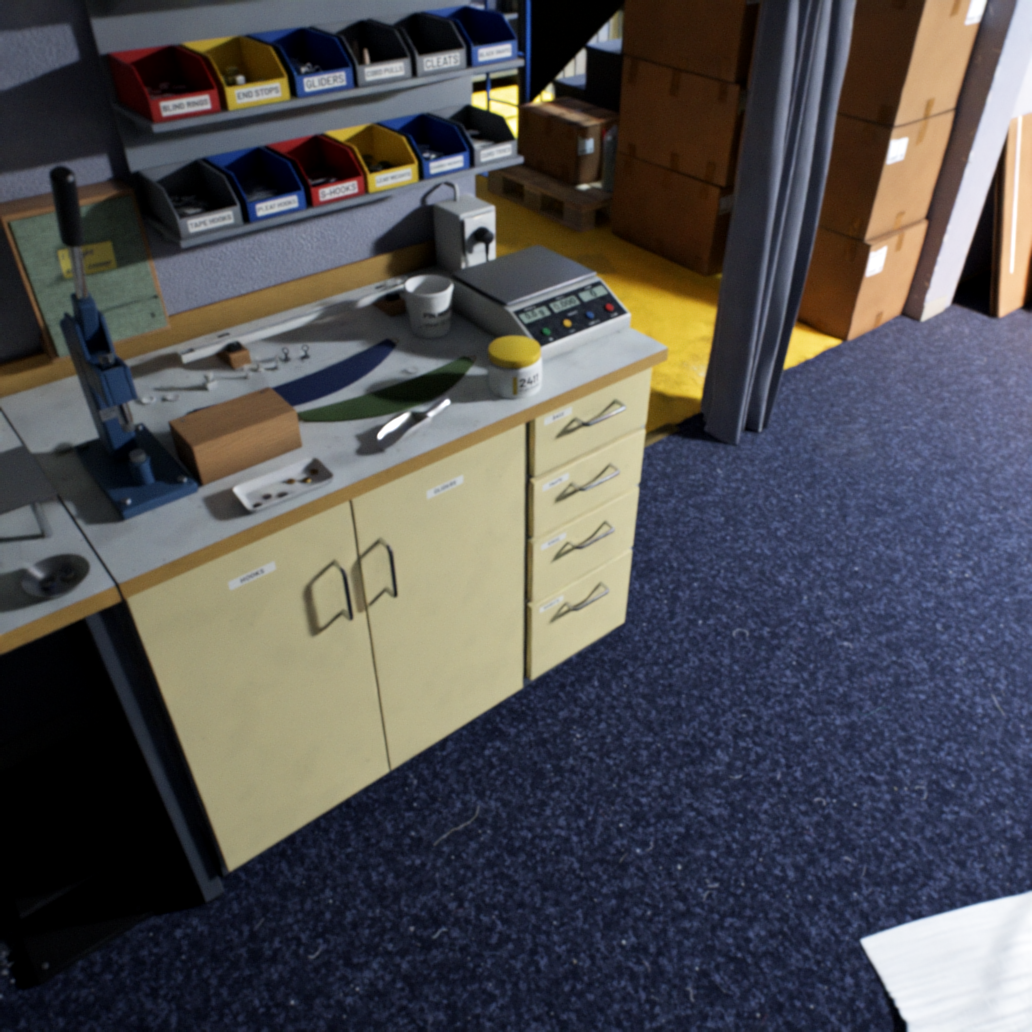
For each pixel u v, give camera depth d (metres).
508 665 2.060
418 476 1.565
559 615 2.095
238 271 1.837
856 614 2.485
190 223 1.533
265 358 1.763
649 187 4.278
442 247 2.065
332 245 1.946
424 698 1.910
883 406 3.338
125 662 1.384
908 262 3.725
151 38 1.510
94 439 1.506
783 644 2.395
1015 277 3.890
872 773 2.080
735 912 1.818
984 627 2.450
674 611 2.489
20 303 1.603
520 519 1.815
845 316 3.679
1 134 1.459
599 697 2.249
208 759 1.579
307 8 1.648
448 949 1.755
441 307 1.792
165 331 1.776
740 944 1.767
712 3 3.619
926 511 2.847
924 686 2.285
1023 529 2.781
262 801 1.733
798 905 1.830
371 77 1.611
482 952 1.751
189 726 1.510
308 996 1.684
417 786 2.043
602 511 1.993
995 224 3.751
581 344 1.791
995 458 3.080
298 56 1.626
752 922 1.802
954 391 3.427
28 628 1.201
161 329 1.718
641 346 1.814
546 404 1.656
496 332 1.811
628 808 2.003
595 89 5.059
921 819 1.987
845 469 3.022
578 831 1.957
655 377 3.492
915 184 3.491
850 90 3.279
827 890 1.856
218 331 1.849
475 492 1.684
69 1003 1.671
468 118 1.972
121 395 1.302
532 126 4.855
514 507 1.783
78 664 2.061
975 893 1.853
